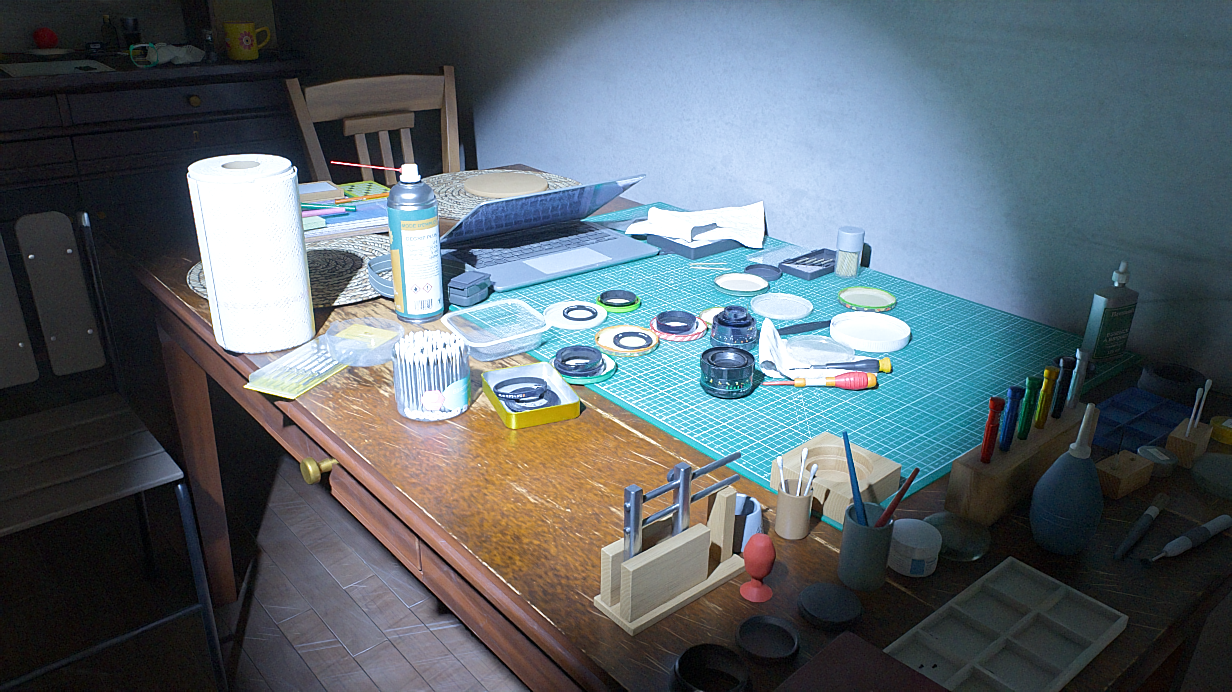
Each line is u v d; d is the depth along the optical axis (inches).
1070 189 49.99
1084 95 48.31
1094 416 38.27
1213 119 44.30
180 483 59.27
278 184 44.49
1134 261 48.47
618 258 59.43
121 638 59.32
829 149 61.01
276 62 109.03
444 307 52.96
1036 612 29.63
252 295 45.65
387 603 74.70
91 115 99.87
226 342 46.98
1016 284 53.58
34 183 98.28
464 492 35.93
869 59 57.17
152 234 63.80
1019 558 32.89
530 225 63.12
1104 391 44.88
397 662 68.86
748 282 57.05
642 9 70.83
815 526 34.34
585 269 57.77
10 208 99.79
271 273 45.59
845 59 58.44
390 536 41.18
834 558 32.64
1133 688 28.46
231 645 70.25
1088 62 47.78
